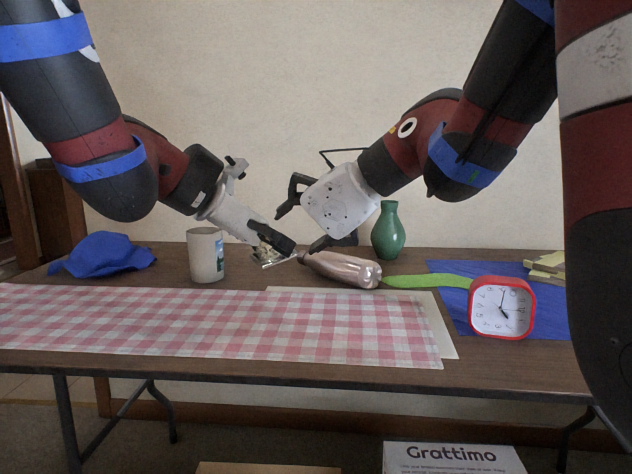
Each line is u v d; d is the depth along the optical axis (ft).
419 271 3.749
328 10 4.078
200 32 4.248
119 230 4.881
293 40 4.177
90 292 3.331
